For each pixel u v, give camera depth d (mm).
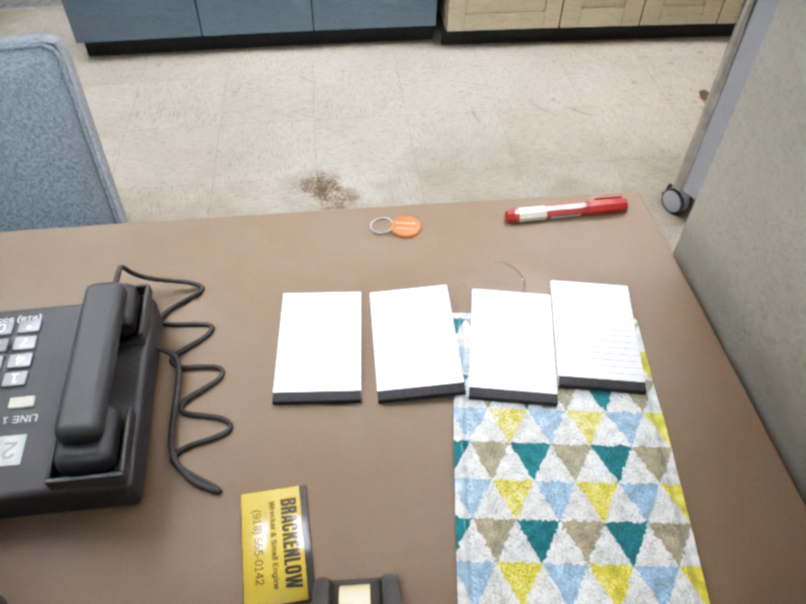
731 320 674
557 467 533
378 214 742
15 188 790
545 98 2279
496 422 561
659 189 1955
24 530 497
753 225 625
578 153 2069
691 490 525
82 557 484
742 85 1529
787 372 590
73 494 480
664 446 547
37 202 807
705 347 621
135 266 684
